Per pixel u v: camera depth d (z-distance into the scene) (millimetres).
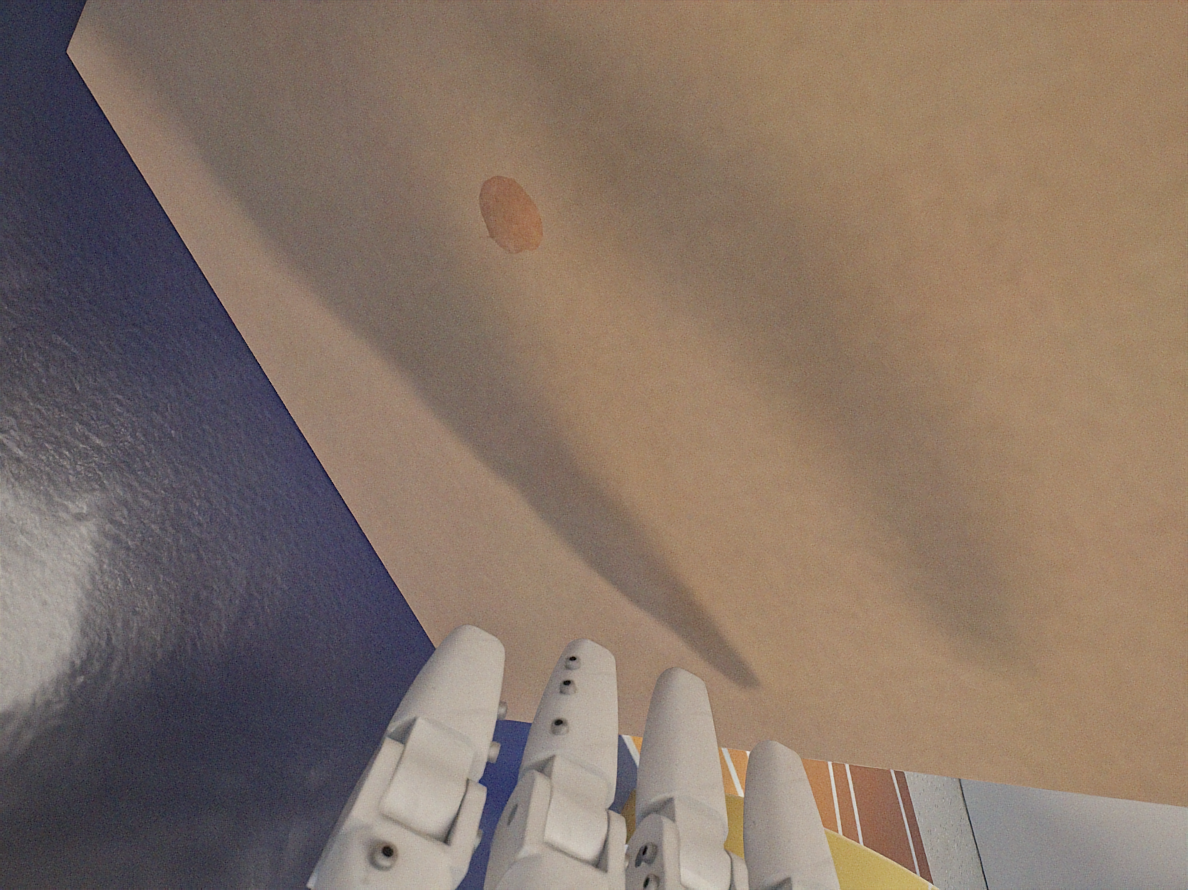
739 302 109
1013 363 92
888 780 398
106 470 167
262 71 142
